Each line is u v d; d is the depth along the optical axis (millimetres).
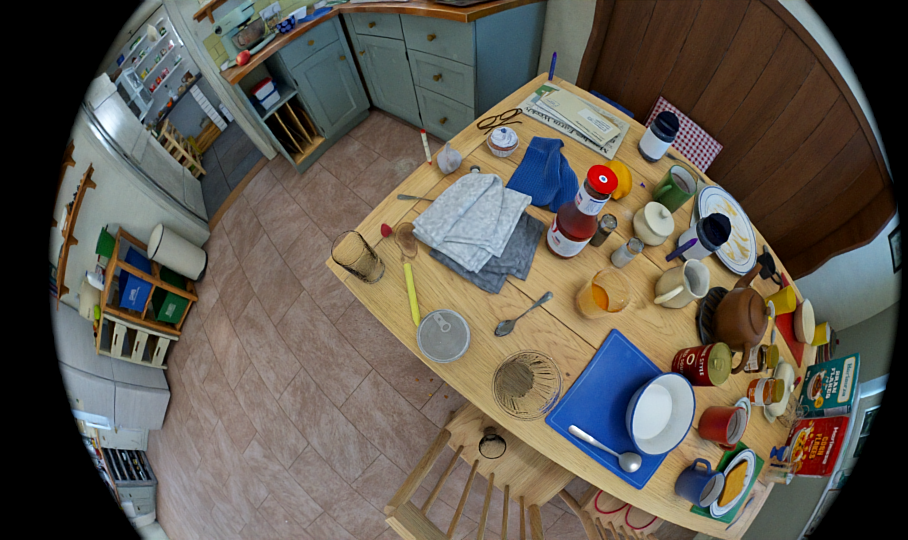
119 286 595
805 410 264
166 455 757
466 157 597
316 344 1194
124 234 605
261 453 965
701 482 269
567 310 476
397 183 1489
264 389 1101
